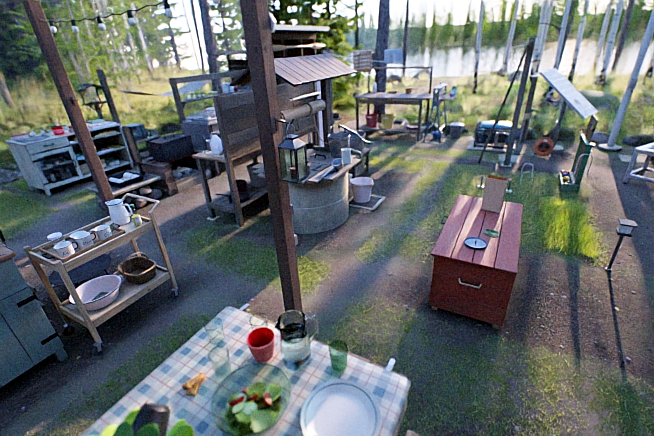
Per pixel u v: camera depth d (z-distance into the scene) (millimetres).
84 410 1932
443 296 2390
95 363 2228
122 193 4171
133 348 2324
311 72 3060
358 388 1143
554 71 5546
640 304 2461
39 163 4937
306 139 7360
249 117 3668
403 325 2391
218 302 2709
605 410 1785
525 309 2473
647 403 1807
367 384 1173
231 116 3436
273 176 1976
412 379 2006
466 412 1813
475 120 7624
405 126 7211
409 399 1895
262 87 1744
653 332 2228
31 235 3912
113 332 2470
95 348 2250
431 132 7130
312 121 4806
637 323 2303
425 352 2175
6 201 4927
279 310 2592
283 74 2763
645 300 2495
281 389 1117
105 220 2533
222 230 3797
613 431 1690
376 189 4646
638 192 4148
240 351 1331
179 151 4870
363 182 4371
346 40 12293
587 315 2390
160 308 2680
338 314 2520
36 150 4778
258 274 3019
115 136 5924
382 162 5674
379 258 3151
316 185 3390
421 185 4681
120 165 5869
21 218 4347
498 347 2179
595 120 3971
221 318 1497
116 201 2489
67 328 2428
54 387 2079
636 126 6720
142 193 4413
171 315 2600
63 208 4589
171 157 4774
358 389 1141
